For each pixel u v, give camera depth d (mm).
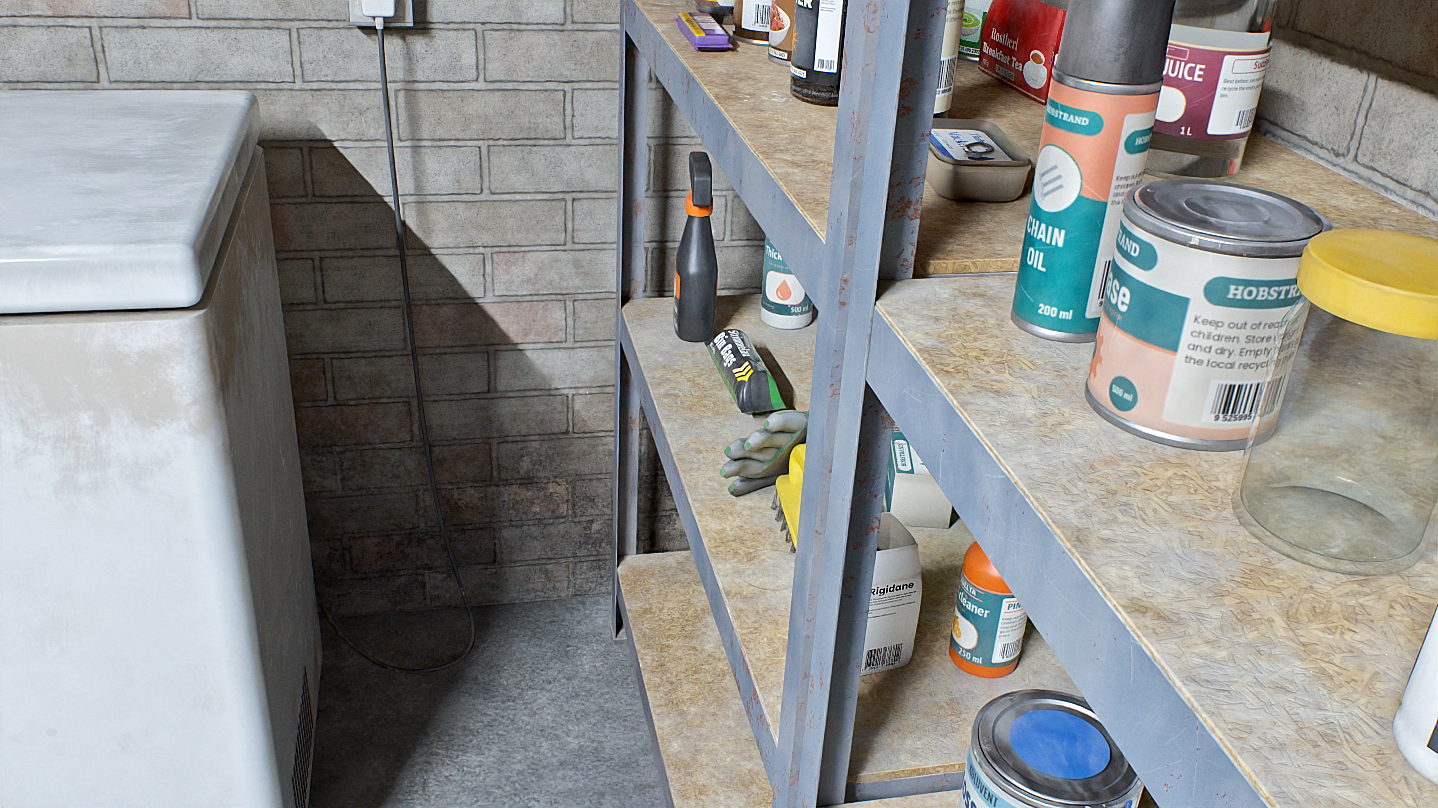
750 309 1721
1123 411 581
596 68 1669
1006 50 1165
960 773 978
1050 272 654
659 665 1705
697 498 1288
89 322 1055
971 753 811
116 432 1103
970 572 1030
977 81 1184
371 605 1984
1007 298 718
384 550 1942
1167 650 441
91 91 1434
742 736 1593
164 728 1257
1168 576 481
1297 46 1031
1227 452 571
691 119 1170
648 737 1781
